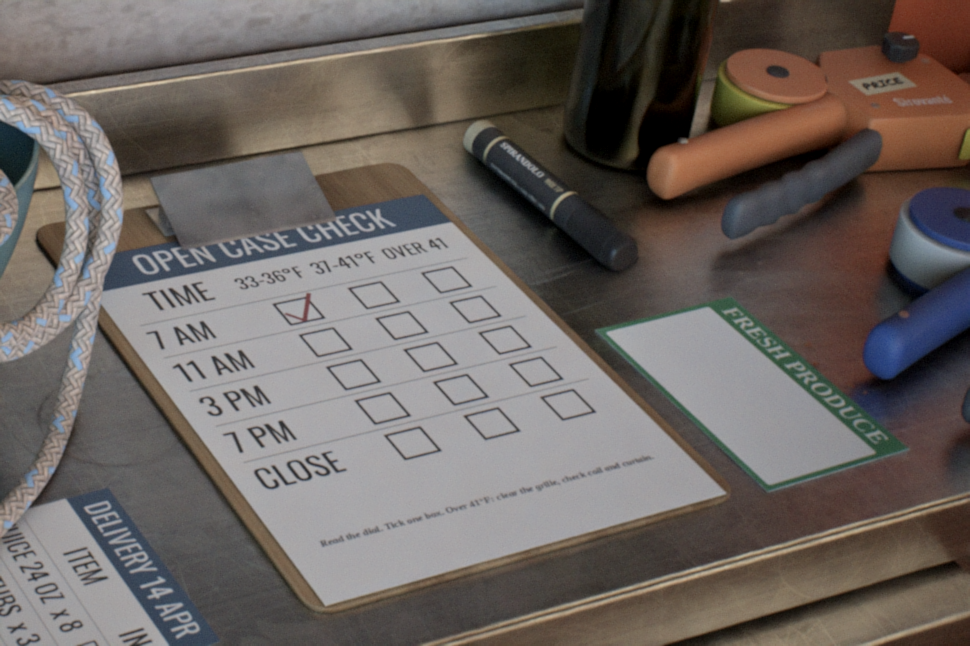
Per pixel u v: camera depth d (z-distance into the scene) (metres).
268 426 1.060
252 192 1.224
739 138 1.296
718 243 1.253
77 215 1.027
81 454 1.034
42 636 0.926
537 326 1.156
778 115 1.322
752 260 1.241
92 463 1.029
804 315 1.197
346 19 1.298
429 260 1.201
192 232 1.194
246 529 0.999
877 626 1.060
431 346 1.131
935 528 1.077
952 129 1.340
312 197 1.232
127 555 0.975
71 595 0.949
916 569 1.088
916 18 1.506
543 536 1.010
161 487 1.019
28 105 1.037
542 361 1.129
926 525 1.073
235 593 0.962
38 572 0.960
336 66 1.280
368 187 1.262
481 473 1.045
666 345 1.158
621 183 1.300
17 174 1.069
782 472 1.073
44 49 1.214
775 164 1.338
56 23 1.209
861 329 1.191
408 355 1.122
